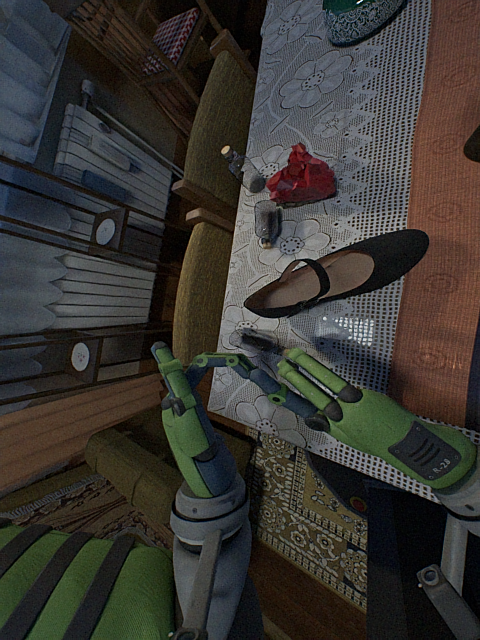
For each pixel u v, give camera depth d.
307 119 0.364
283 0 0.423
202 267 0.463
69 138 0.996
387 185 0.293
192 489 0.169
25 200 0.858
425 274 0.259
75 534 0.168
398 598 0.378
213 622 0.128
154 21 0.959
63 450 1.022
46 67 0.870
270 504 1.047
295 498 0.994
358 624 0.833
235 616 0.140
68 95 1.042
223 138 0.530
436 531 0.478
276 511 1.029
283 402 0.179
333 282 0.295
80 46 1.064
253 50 1.470
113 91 1.207
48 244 0.887
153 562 0.158
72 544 0.158
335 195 0.326
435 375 0.244
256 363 0.357
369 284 0.254
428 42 0.287
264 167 0.396
